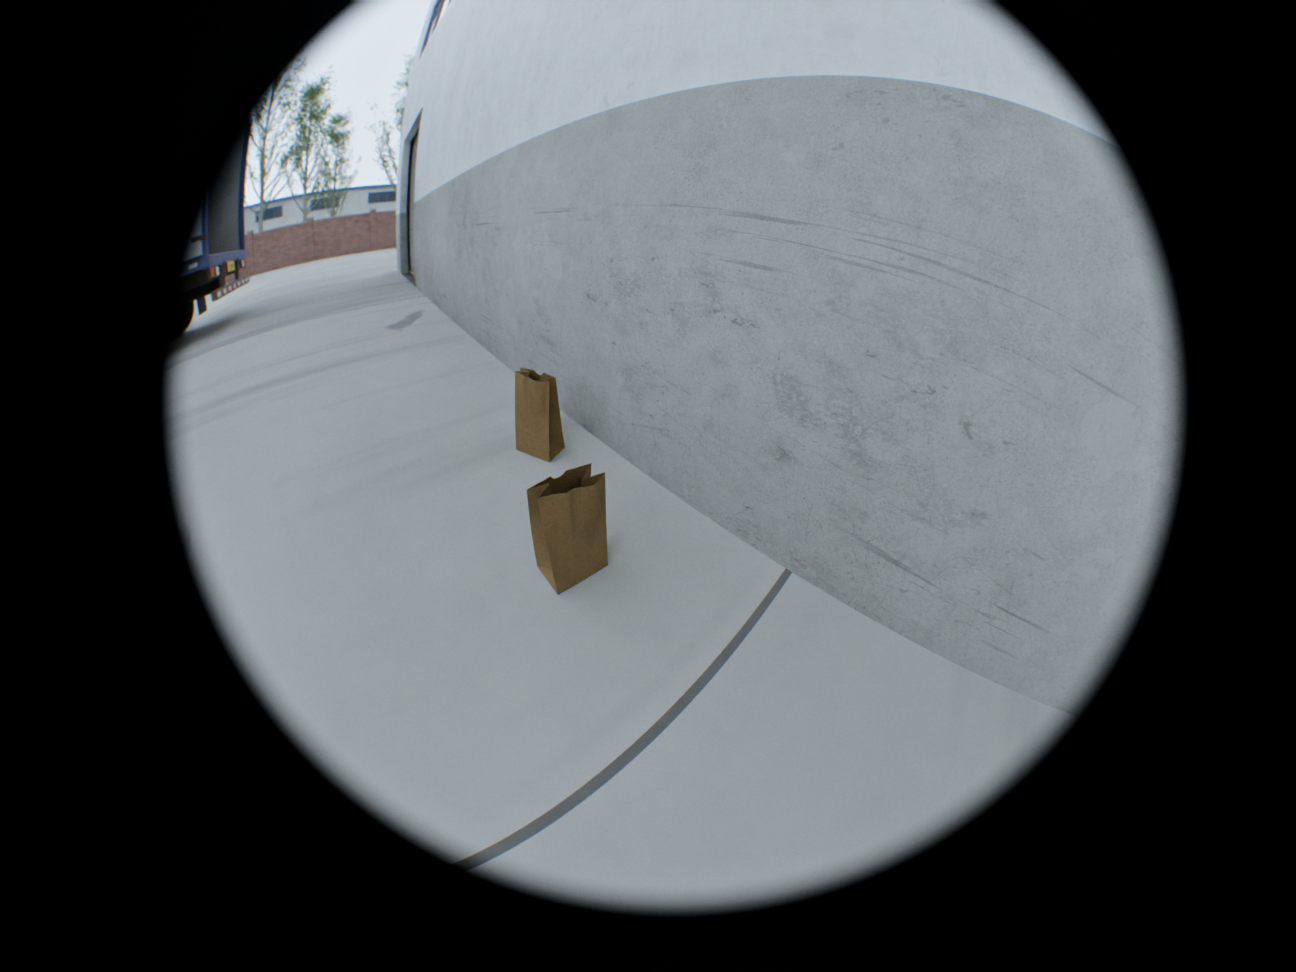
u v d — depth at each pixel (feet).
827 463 2.321
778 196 2.008
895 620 2.143
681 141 2.333
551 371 4.692
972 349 1.482
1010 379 1.352
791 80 1.612
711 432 2.997
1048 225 0.958
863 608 2.340
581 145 3.097
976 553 1.634
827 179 1.756
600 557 2.526
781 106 1.739
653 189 2.668
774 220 2.087
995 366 1.404
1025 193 0.991
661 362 3.178
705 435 3.055
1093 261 0.812
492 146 4.548
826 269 1.964
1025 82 0.663
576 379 4.276
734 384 2.700
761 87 1.760
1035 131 0.783
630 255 3.070
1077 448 1.084
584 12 2.414
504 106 4.031
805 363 2.251
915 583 1.988
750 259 2.300
